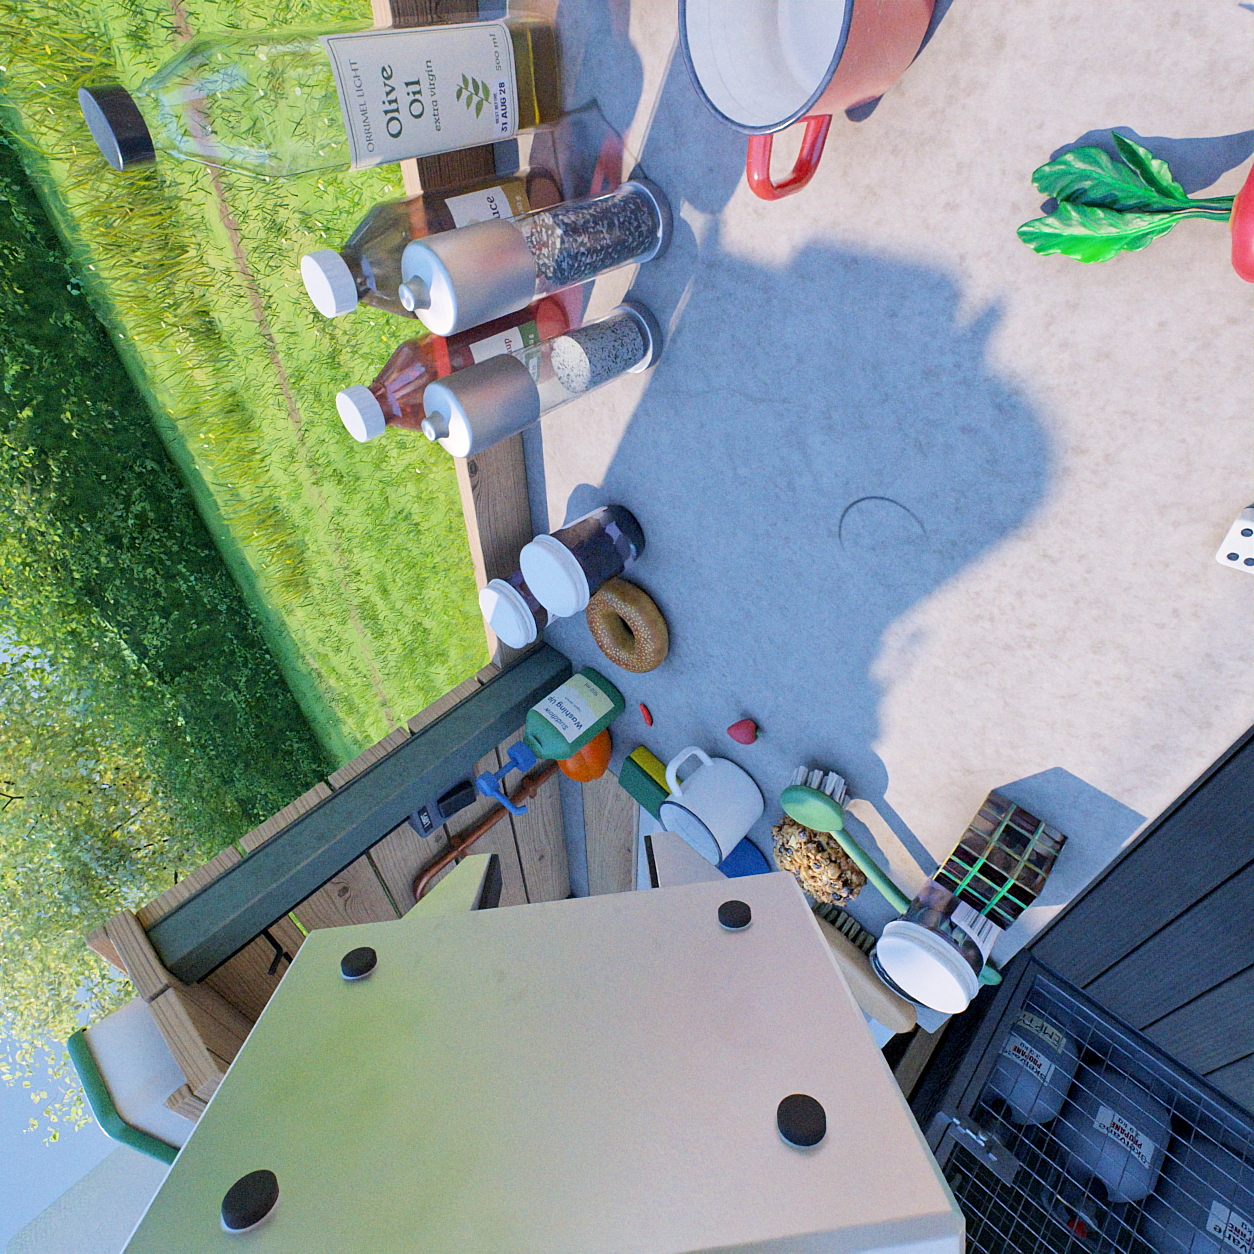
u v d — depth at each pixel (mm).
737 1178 82
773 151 392
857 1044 98
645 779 841
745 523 555
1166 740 406
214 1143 93
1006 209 330
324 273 420
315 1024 112
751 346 468
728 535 576
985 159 326
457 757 803
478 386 428
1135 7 268
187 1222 83
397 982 120
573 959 121
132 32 3438
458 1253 77
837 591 525
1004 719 478
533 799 1105
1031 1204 1879
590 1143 88
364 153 393
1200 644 367
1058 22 285
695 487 574
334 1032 110
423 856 947
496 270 380
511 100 441
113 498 8198
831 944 712
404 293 371
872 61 295
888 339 401
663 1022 106
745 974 114
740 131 316
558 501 725
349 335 3539
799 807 620
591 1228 78
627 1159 85
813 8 340
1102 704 422
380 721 7588
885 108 343
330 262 423
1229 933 1462
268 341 4343
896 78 325
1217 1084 1691
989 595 439
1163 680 390
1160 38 268
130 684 9262
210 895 669
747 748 714
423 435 3473
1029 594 420
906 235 366
